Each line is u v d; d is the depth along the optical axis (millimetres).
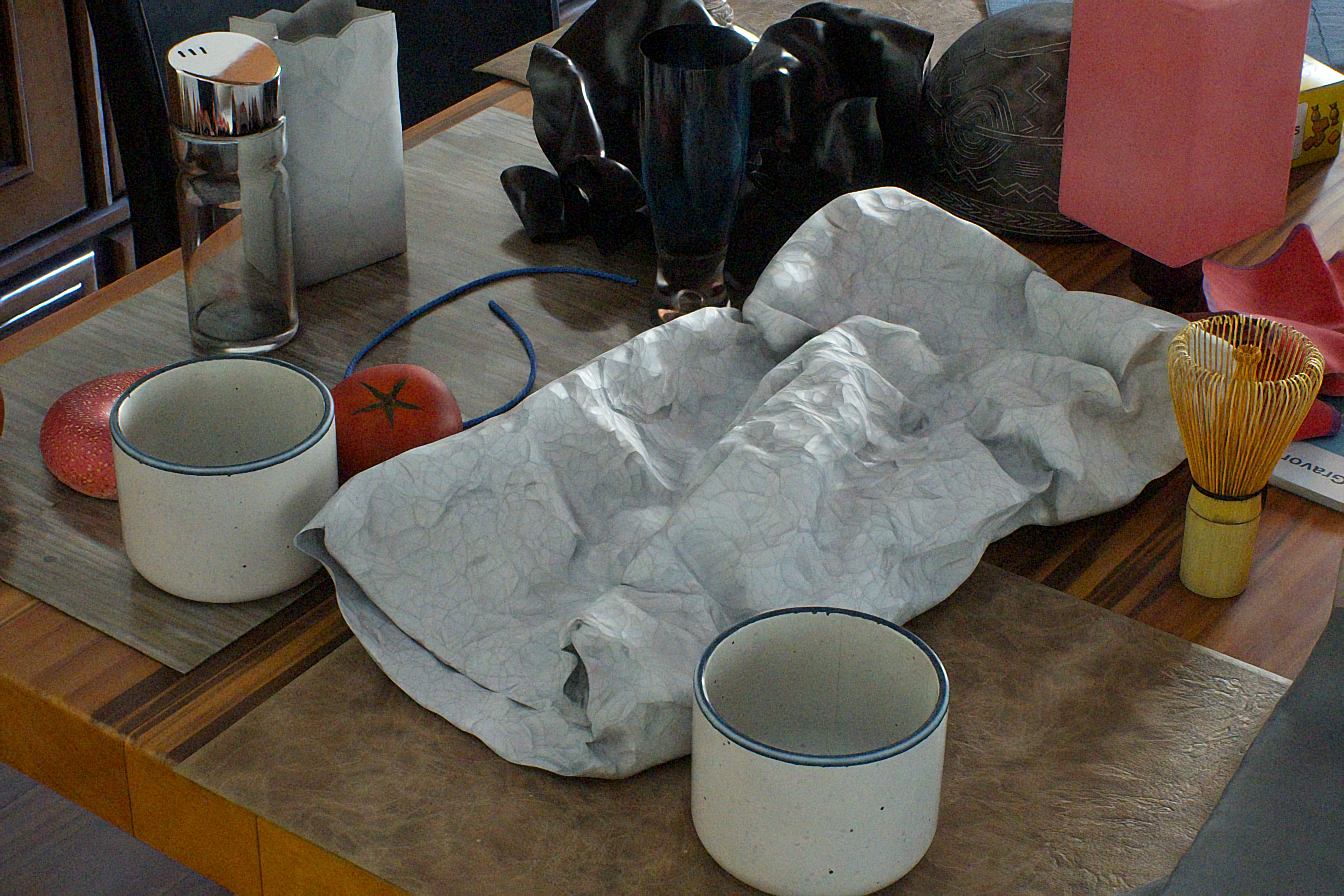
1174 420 1179
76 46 2381
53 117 2387
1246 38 1205
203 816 1027
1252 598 1127
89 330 1296
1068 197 1284
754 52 1405
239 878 1031
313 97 1292
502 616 1089
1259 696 1068
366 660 1079
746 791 934
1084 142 1262
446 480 1095
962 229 1252
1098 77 1241
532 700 1051
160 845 1055
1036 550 1154
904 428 1162
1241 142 1235
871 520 1071
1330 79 1451
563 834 992
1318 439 1222
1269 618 1115
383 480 1087
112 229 2521
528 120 1497
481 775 1020
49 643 1088
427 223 1393
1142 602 1123
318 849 990
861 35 1415
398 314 1313
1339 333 1244
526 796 1010
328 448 1096
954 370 1193
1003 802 1011
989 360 1194
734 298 1332
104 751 1050
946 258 1257
